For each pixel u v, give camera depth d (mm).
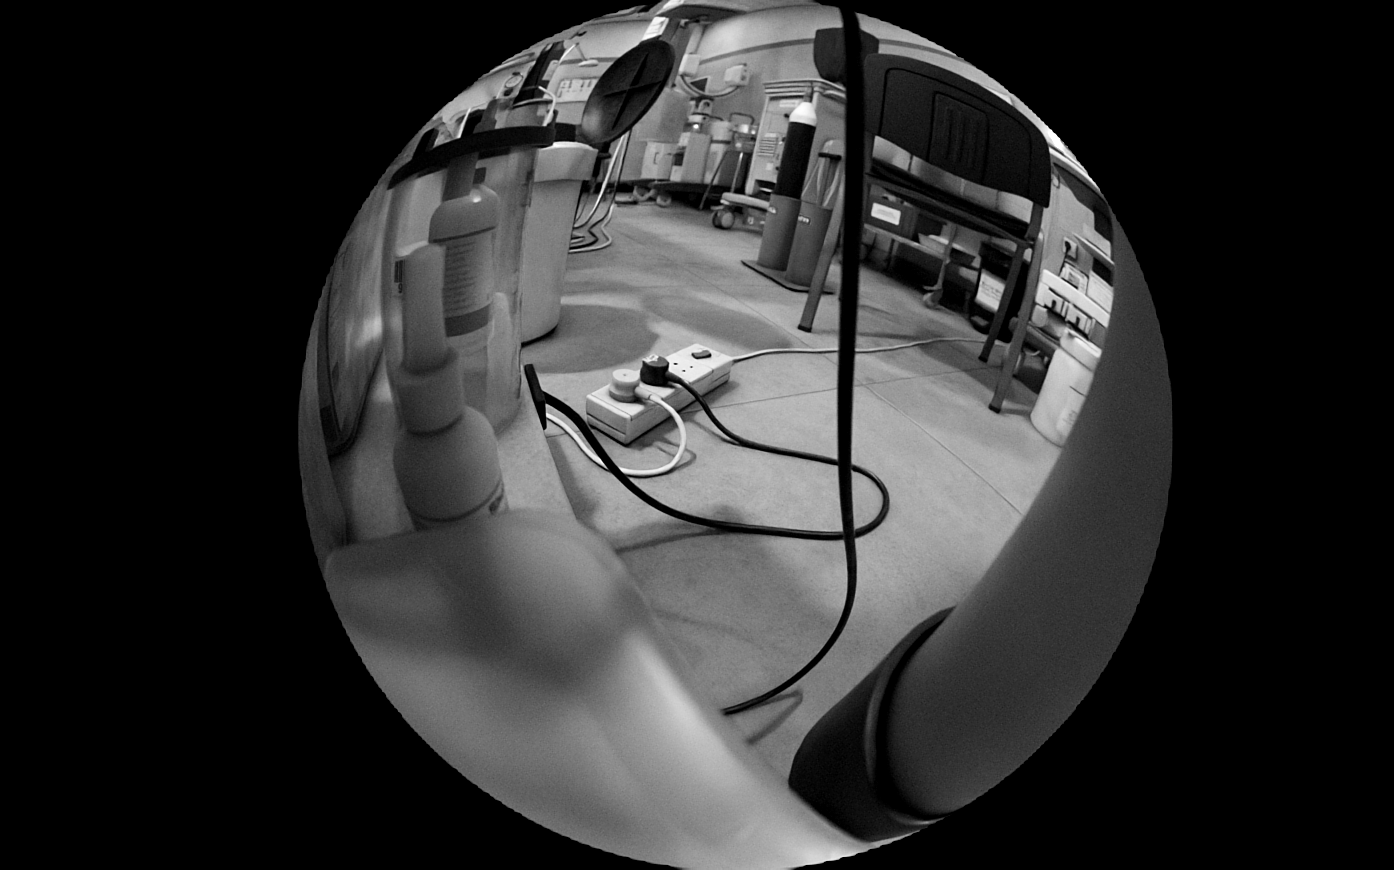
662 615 364
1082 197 830
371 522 151
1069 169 671
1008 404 961
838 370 146
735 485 531
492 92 628
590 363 720
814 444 636
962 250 1610
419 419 94
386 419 219
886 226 1778
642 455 546
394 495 173
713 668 327
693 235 1975
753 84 2817
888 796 73
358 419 209
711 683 314
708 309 1044
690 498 498
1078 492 54
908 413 781
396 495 173
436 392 94
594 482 488
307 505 90
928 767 64
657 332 874
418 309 82
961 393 933
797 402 731
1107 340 54
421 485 96
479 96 600
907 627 387
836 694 317
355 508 151
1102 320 853
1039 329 1126
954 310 1809
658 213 2633
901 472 616
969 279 1905
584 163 606
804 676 331
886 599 416
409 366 89
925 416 787
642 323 903
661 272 1279
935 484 606
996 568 82
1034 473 695
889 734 88
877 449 656
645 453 550
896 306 1512
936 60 1298
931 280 2116
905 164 1995
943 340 1276
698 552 435
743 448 597
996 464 692
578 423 338
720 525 457
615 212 2501
